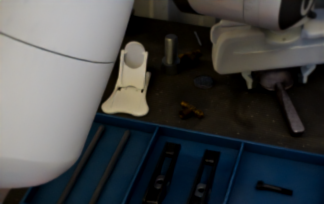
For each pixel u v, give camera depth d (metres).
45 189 0.928
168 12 1.256
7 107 0.405
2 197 0.514
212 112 1.059
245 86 1.109
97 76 0.429
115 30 0.425
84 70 0.417
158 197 0.883
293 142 1.007
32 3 0.391
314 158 0.958
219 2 0.849
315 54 1.039
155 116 1.051
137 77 1.097
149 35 1.221
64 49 0.403
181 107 1.068
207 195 0.896
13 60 0.398
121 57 1.097
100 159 0.973
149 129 1.011
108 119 1.022
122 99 1.080
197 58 1.149
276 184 0.936
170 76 1.129
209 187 0.901
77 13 0.399
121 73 1.096
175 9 1.265
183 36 1.219
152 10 1.266
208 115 1.053
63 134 0.428
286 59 1.041
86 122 0.444
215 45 1.054
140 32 1.229
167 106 1.070
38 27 0.394
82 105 0.429
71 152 0.443
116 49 0.438
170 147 0.949
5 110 0.405
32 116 0.410
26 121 0.410
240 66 1.042
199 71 1.140
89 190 0.927
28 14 0.392
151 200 0.882
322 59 1.048
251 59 1.034
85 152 0.972
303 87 1.107
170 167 0.921
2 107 0.404
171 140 1.004
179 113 1.046
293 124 1.011
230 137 1.015
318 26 1.004
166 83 1.115
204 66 1.150
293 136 1.017
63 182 0.938
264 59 1.036
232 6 0.846
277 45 1.003
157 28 1.239
